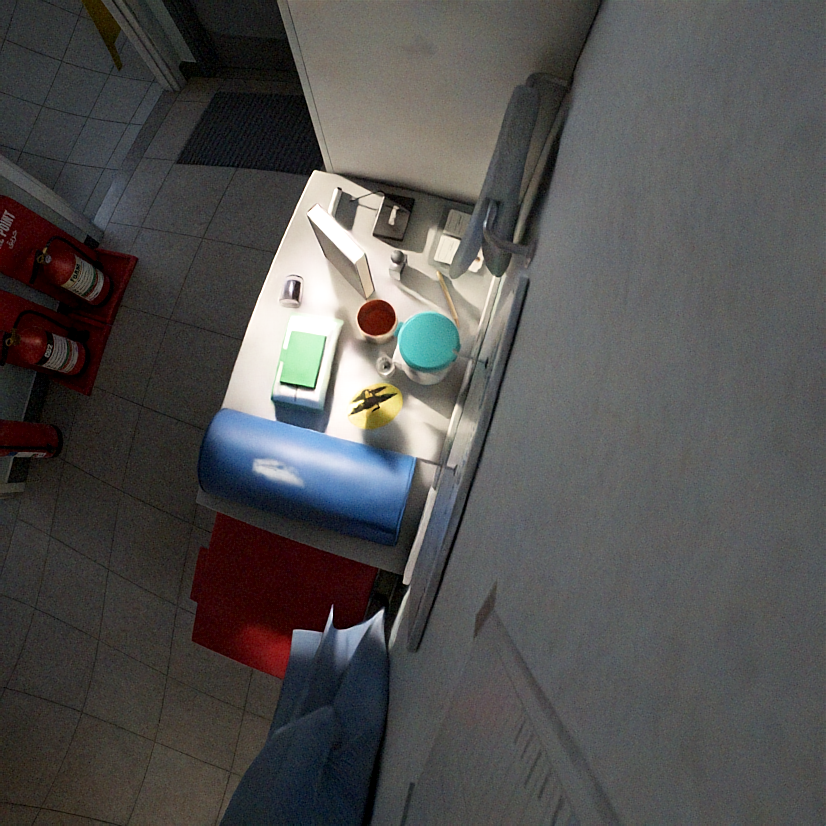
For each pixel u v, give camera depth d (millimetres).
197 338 1987
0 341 1430
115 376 1968
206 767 1773
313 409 1033
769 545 64
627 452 140
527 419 314
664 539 101
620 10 325
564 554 166
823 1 86
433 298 1082
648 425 130
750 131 96
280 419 1052
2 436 1541
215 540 1167
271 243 2032
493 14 522
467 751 173
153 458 1932
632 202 196
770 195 84
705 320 109
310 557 1166
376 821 317
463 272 875
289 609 1151
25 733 1781
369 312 1070
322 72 731
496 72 642
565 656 129
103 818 1746
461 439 645
